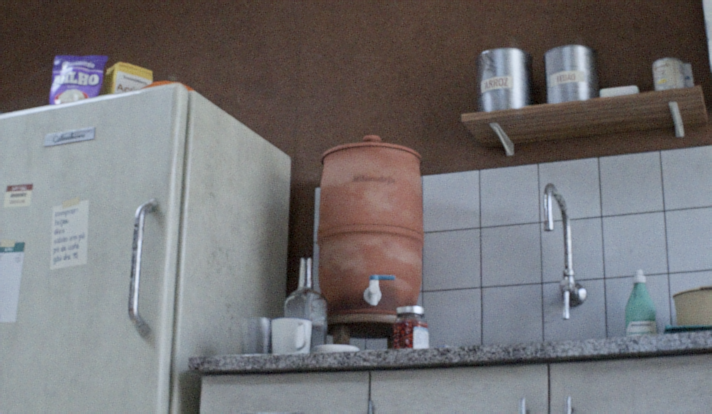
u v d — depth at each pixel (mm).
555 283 2420
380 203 2326
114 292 2153
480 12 2708
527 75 2467
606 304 2357
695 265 2298
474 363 1864
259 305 2490
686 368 1718
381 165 2357
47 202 2297
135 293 2067
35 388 2169
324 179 2419
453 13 2740
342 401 1952
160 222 2155
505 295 2460
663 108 2302
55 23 3325
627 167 2427
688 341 1694
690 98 2238
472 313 2480
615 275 2367
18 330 2231
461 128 2637
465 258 2526
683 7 2487
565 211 2354
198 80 3014
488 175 2564
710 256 2290
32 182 2333
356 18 2856
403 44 2773
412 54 2754
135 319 2060
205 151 2318
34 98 3266
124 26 3194
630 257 2365
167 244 2140
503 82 2440
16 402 2179
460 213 2564
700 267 2293
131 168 2226
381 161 2361
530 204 2499
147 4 3181
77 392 2121
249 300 2445
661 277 2323
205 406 2065
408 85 2732
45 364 2175
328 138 2783
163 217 2157
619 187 2422
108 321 2139
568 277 2332
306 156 2795
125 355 2099
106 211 2221
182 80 3038
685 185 2359
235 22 3020
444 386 1881
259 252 2517
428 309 2528
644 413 1725
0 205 2355
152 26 3146
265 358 2000
